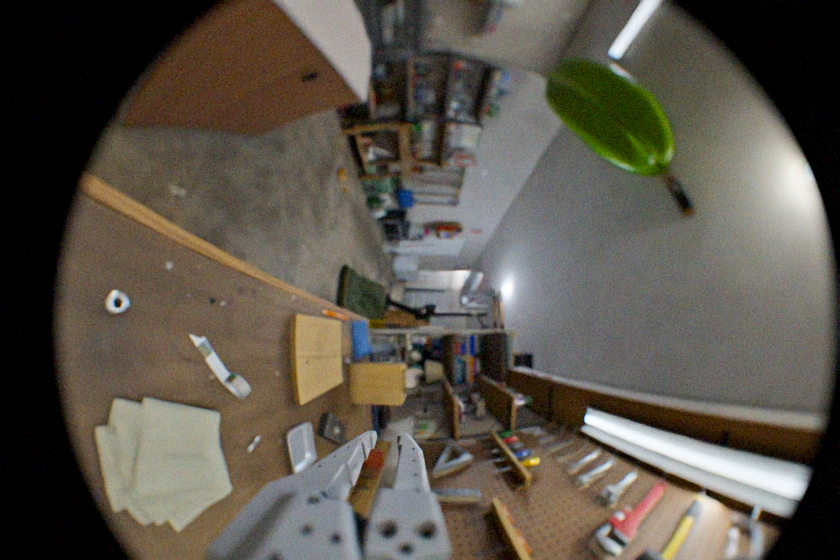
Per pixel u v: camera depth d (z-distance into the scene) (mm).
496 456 563
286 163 622
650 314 823
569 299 1854
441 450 631
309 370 283
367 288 2349
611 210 1034
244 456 95
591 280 1479
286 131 456
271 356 194
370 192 2263
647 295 842
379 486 423
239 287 129
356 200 2024
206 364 77
